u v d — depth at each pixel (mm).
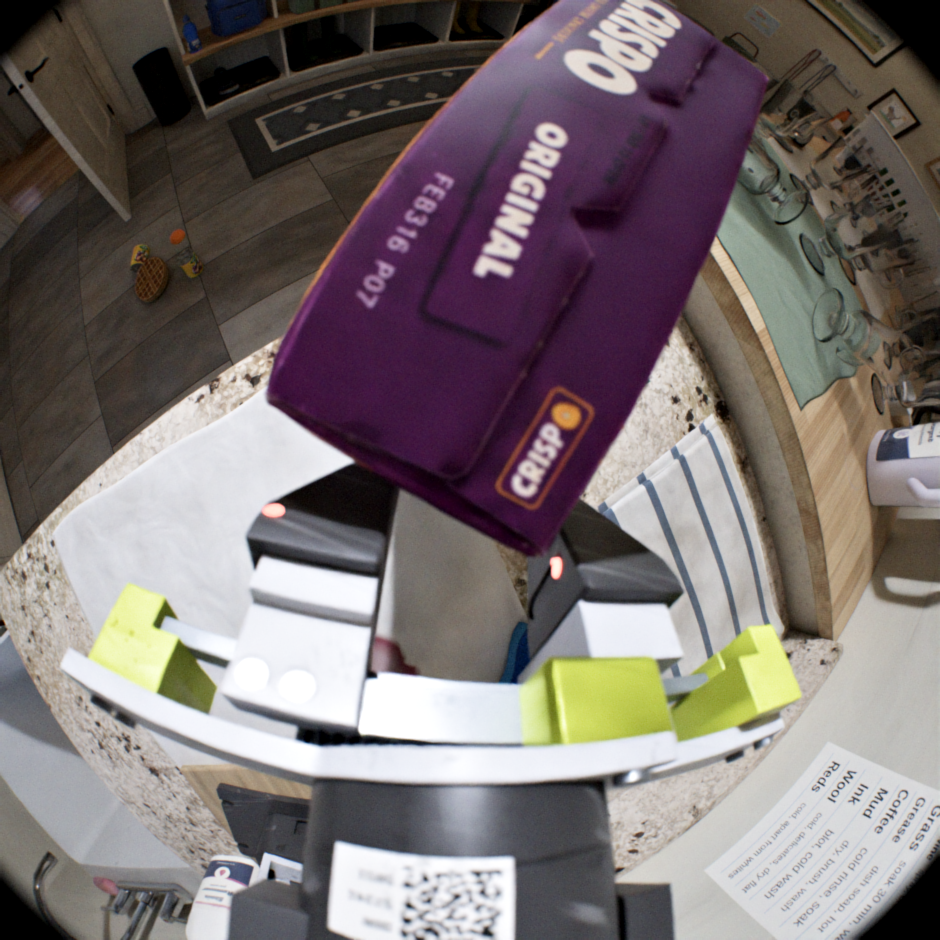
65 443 977
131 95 782
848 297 361
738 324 307
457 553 309
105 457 1020
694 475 348
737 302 294
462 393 64
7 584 212
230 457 281
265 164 1160
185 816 236
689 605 343
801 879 88
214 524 276
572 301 61
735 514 357
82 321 1000
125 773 226
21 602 216
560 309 61
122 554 255
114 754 227
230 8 525
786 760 233
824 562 307
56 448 964
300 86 1203
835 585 310
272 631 57
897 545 329
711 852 191
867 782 122
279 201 1177
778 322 303
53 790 280
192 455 274
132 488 261
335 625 62
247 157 1146
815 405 309
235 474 281
